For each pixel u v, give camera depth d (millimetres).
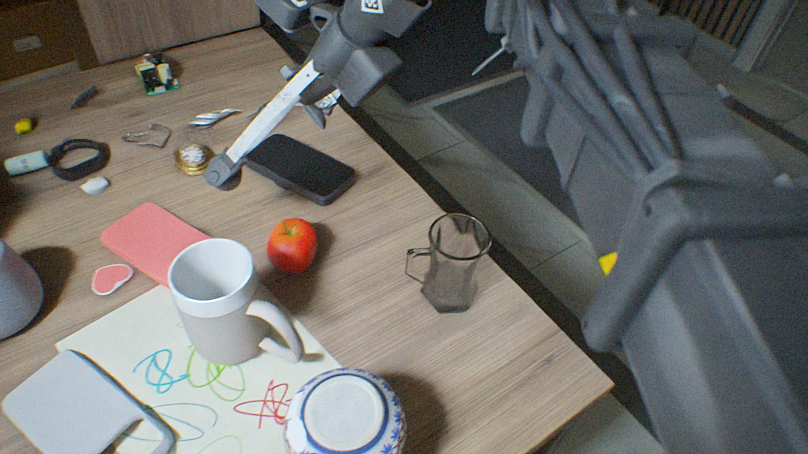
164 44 953
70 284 606
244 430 507
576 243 1721
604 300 148
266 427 511
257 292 508
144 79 854
